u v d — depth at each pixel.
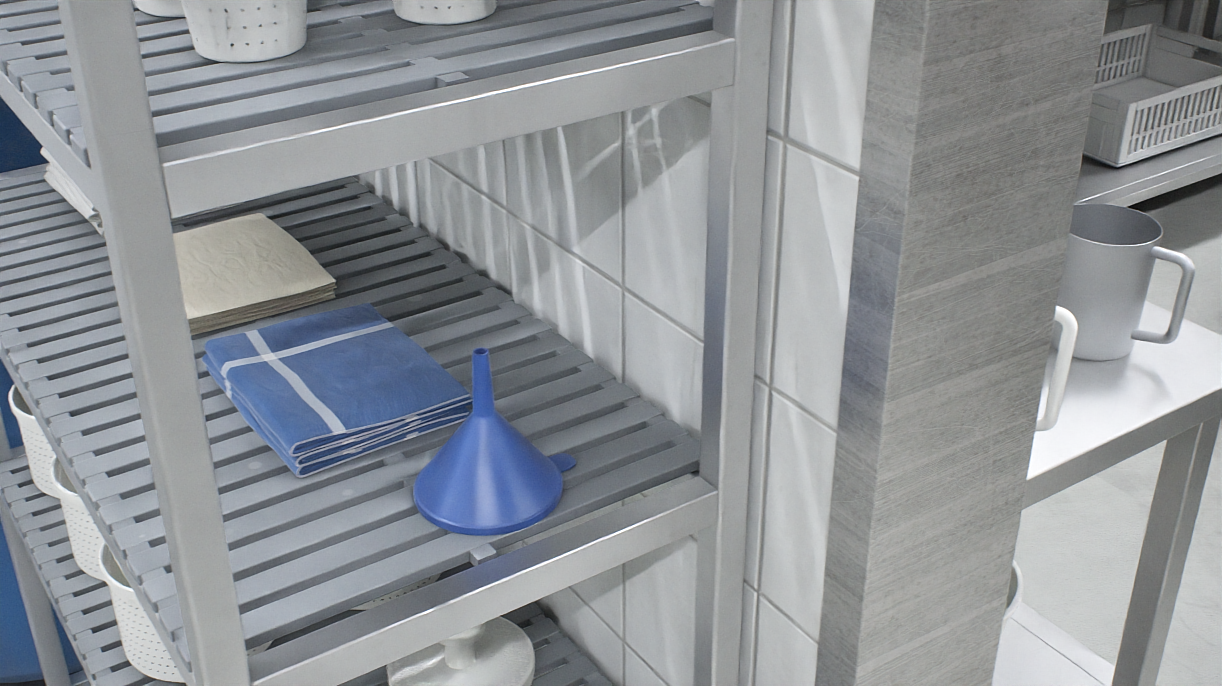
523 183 1.305
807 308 0.992
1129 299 1.522
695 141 1.051
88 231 1.504
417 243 1.472
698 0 0.999
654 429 1.155
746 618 1.183
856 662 1.050
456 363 1.261
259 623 0.946
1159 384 1.520
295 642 0.933
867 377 0.944
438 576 1.560
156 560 1.007
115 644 1.480
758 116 0.942
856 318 0.937
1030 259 0.962
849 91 0.892
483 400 1.030
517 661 1.421
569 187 1.233
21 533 1.657
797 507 1.072
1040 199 0.940
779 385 1.047
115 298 1.366
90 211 1.479
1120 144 3.338
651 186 1.120
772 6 0.910
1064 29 0.881
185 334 0.768
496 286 1.418
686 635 1.283
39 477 1.699
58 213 1.550
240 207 1.557
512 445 1.044
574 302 1.286
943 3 0.810
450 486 1.038
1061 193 0.951
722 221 0.977
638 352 1.212
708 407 1.061
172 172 0.728
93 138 0.702
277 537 1.030
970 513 1.051
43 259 1.451
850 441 0.980
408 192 1.542
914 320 0.917
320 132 0.767
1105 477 2.680
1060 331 1.568
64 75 0.843
